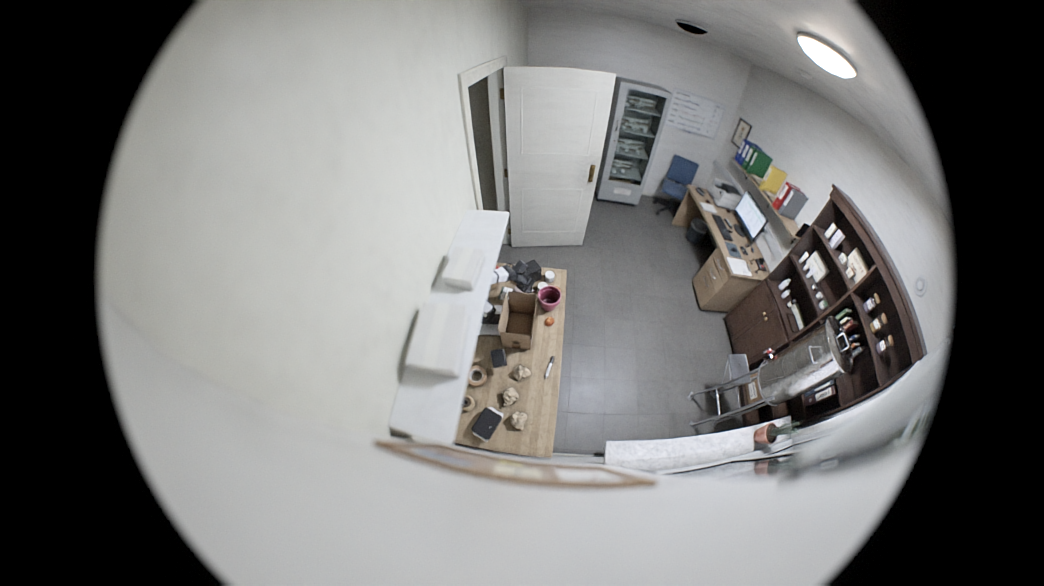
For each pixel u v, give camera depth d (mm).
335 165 412
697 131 2771
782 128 1532
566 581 74
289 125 263
